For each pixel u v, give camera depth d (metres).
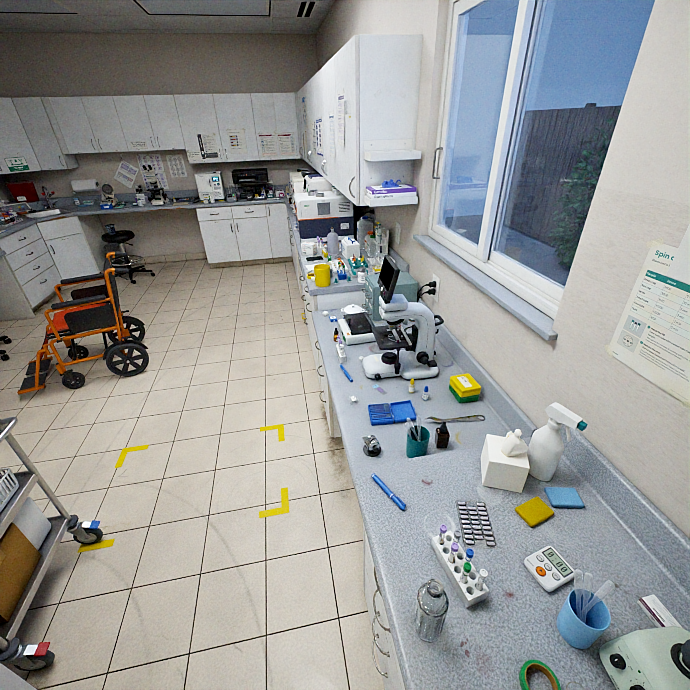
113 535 1.840
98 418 2.589
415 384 1.580
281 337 3.503
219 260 5.111
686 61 0.663
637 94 0.757
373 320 2.098
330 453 2.258
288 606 1.548
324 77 2.514
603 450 0.955
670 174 0.713
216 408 2.647
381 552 0.851
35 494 2.060
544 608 0.745
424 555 0.842
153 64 4.370
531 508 0.921
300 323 3.738
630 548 0.843
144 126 4.401
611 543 0.854
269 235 5.086
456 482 1.009
